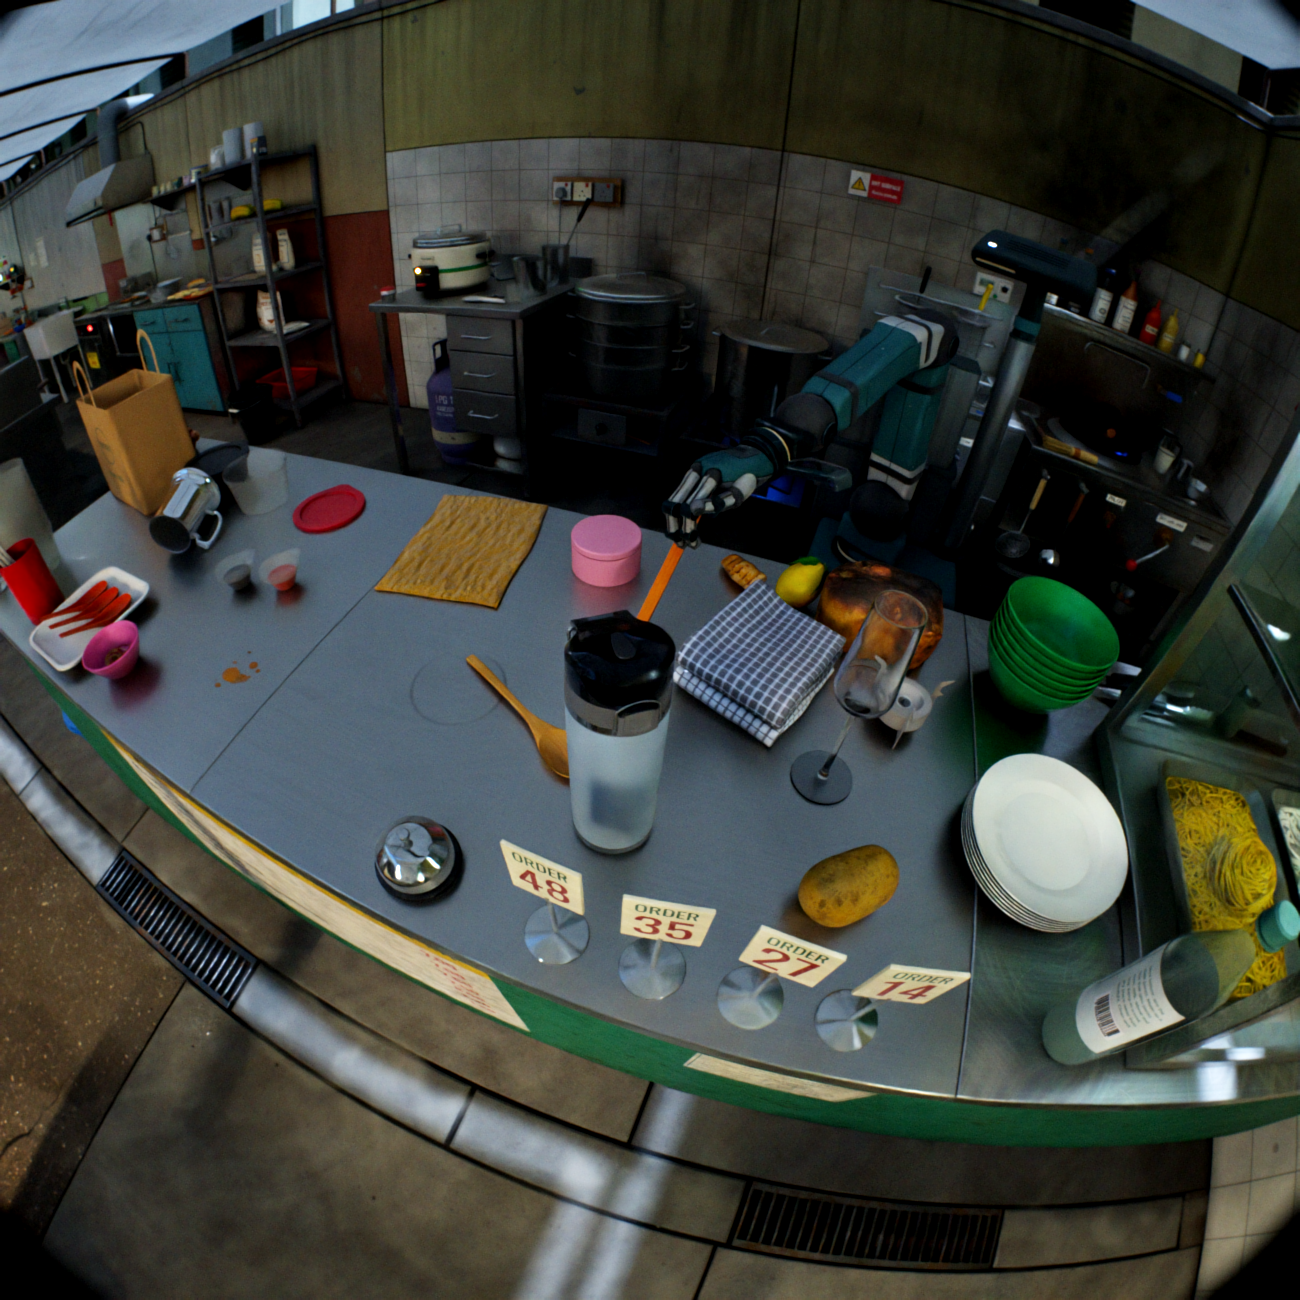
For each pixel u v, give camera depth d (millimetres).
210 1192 655
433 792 587
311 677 685
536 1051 1047
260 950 1112
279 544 882
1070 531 1751
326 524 916
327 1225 681
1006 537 2211
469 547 891
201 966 1045
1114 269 1679
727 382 2082
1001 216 1756
